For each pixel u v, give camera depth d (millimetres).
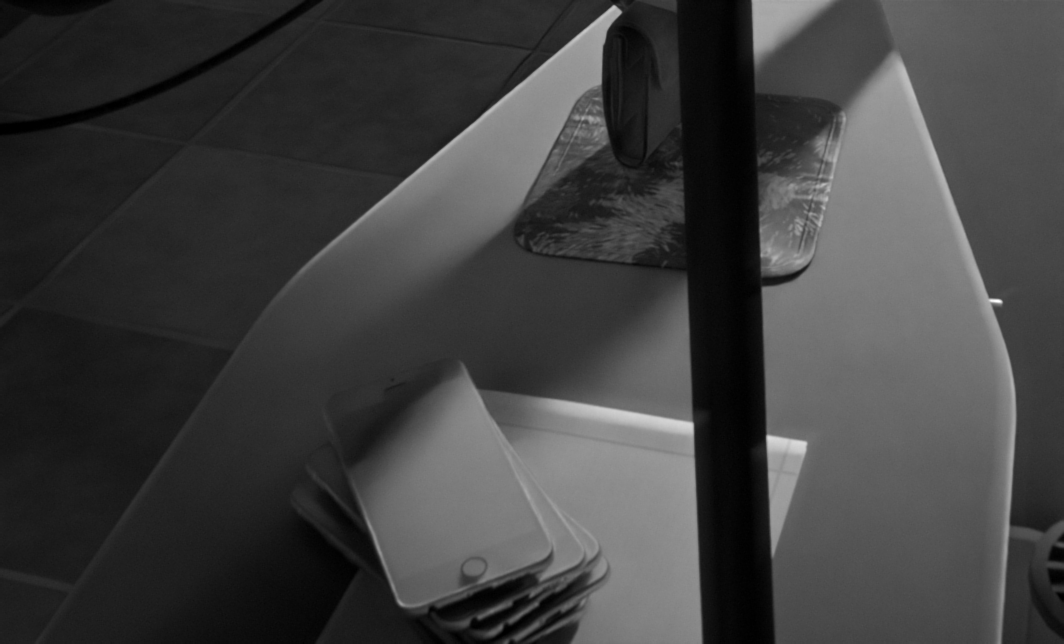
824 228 960
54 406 2185
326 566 745
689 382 848
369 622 716
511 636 681
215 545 757
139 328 2324
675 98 1027
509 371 857
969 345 869
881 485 783
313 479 754
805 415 825
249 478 793
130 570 745
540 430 815
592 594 726
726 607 332
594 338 879
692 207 329
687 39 324
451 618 670
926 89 1491
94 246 2488
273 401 840
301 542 758
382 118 2786
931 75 1484
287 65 2944
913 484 783
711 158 325
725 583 332
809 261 931
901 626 711
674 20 990
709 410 331
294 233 2509
